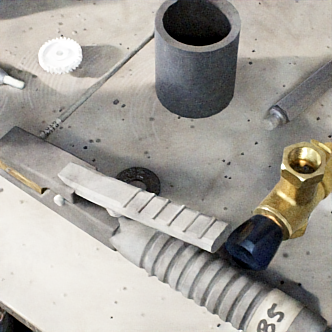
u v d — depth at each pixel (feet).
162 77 1.945
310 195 1.691
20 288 1.759
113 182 1.711
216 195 1.892
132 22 2.197
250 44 2.153
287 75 2.094
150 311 1.731
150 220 1.615
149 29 2.182
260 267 1.663
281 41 2.160
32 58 2.126
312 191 1.682
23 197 1.888
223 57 1.849
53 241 1.824
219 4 1.902
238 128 1.999
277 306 1.605
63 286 1.763
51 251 1.810
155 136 1.985
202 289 1.653
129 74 2.094
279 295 1.628
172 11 1.915
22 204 1.878
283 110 1.965
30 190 1.854
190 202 1.882
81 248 1.815
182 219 1.592
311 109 2.033
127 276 1.777
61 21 2.200
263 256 1.660
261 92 2.062
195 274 1.660
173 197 1.889
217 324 1.712
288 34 2.175
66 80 2.083
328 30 2.185
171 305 1.739
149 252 1.699
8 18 2.209
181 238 1.577
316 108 2.035
